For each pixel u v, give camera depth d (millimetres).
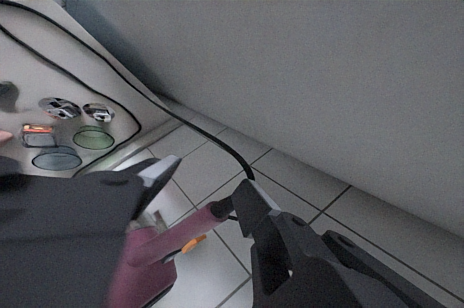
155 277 134
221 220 107
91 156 367
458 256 135
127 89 311
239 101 199
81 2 270
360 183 177
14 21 186
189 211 244
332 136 137
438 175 101
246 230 55
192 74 223
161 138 403
